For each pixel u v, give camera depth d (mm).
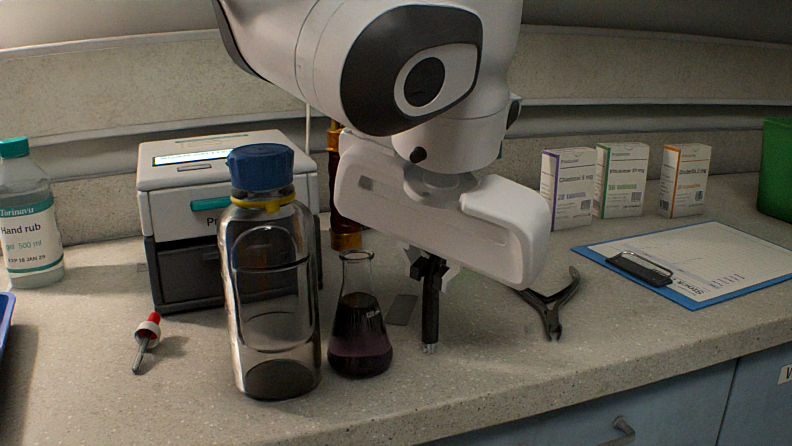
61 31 835
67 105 846
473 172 1167
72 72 833
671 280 817
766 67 1314
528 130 1190
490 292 798
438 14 384
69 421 535
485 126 482
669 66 1214
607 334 700
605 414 702
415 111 402
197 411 559
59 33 835
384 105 386
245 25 419
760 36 1322
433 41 377
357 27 365
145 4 868
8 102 811
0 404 551
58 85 831
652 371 675
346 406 573
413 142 494
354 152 566
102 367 620
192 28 908
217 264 724
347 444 557
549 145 1207
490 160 512
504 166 1187
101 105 866
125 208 958
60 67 823
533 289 808
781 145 1059
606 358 653
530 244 519
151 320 665
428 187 547
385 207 581
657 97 1232
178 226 691
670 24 1221
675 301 774
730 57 1265
